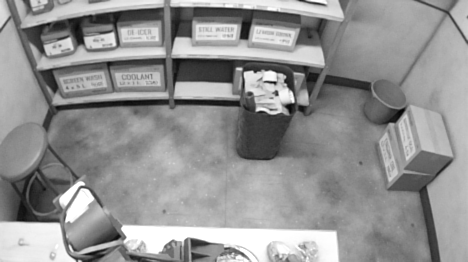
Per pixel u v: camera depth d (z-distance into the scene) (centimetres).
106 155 199.1
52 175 187.8
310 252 96.1
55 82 196.2
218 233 97.7
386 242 210.7
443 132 189.5
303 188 213.5
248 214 201.5
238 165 211.5
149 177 199.0
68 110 205.9
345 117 240.6
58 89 195.6
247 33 186.8
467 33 156.5
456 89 178.3
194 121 217.8
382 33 197.8
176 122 215.4
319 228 206.0
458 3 156.7
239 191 205.6
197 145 211.8
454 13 163.7
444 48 183.0
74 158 194.5
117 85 194.7
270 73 173.5
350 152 229.8
